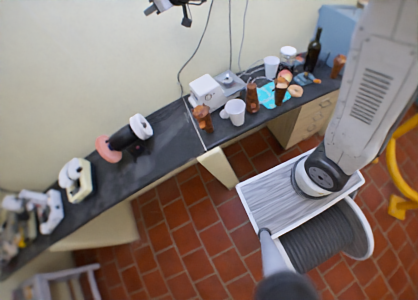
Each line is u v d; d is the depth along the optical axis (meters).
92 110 0.510
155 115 0.733
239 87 0.672
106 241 0.830
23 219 0.411
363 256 0.621
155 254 1.143
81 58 0.335
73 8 0.207
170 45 0.519
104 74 0.439
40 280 0.455
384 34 0.102
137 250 1.145
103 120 0.586
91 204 0.547
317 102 0.912
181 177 1.432
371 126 0.190
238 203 1.332
